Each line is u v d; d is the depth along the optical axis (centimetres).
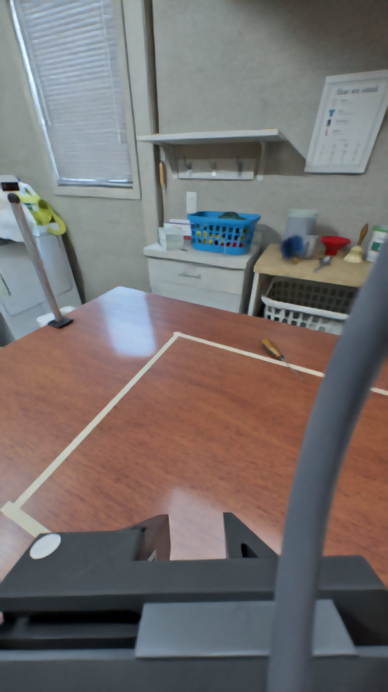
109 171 160.4
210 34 105.2
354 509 37.4
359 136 102.4
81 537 6.5
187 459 43.6
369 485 40.3
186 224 139.5
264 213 134.0
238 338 76.0
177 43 111.1
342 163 109.1
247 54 103.9
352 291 132.3
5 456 43.8
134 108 127.2
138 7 105.7
